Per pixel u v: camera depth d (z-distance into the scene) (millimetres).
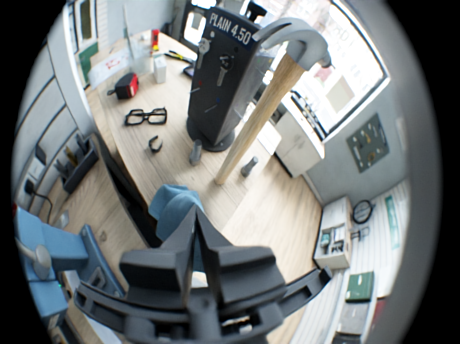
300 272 1415
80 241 152
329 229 1561
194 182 317
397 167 581
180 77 424
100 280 162
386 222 696
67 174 163
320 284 58
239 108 287
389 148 646
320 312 999
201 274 1028
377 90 537
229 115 268
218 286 51
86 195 221
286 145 1603
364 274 678
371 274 579
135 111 308
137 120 303
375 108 652
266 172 1702
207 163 347
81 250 141
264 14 127
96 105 1004
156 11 1197
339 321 616
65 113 119
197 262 111
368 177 1099
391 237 524
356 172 1254
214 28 149
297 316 1176
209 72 215
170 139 327
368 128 845
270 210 1530
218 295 51
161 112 342
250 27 122
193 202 131
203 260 91
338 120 1235
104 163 278
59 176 161
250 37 133
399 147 476
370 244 855
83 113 194
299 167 1629
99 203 240
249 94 270
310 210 1862
